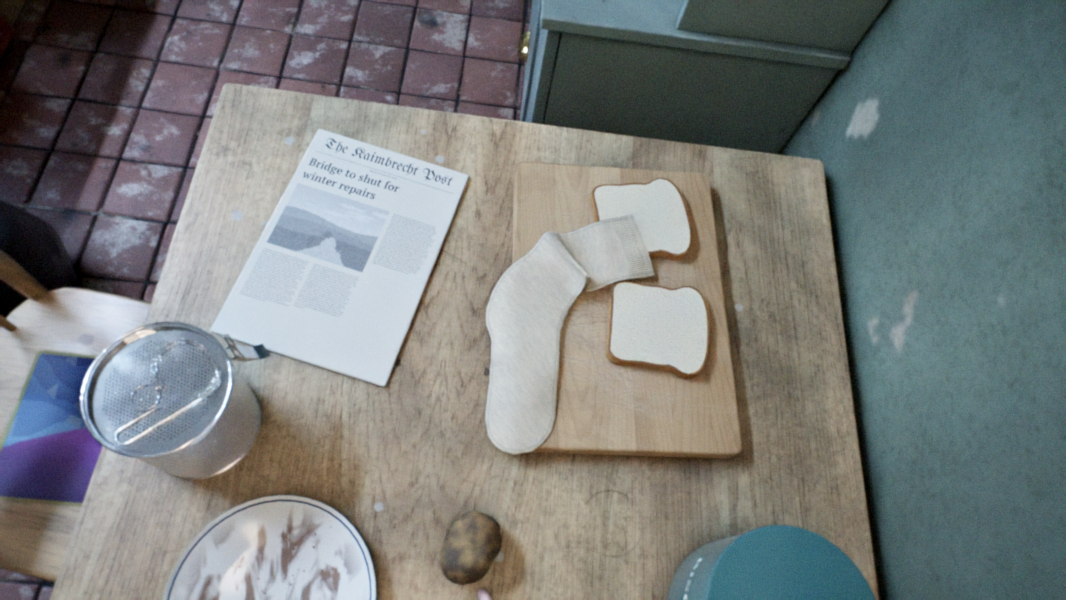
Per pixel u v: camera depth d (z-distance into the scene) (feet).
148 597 2.167
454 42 6.480
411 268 2.700
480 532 2.208
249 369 2.491
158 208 5.466
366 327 2.581
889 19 2.873
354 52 6.310
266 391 2.465
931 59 2.559
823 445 2.594
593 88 3.449
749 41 3.096
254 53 6.189
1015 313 2.022
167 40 6.171
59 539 3.105
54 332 3.482
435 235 2.770
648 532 2.399
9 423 3.279
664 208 2.821
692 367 2.545
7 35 5.893
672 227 2.787
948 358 2.280
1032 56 2.077
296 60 6.203
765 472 2.529
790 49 3.101
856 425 2.764
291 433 2.414
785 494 2.503
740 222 2.969
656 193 2.848
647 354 2.548
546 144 3.035
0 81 5.797
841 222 3.062
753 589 1.957
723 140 3.730
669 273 2.748
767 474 2.527
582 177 2.895
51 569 3.054
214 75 6.050
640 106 3.540
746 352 2.719
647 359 2.540
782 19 2.991
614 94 3.476
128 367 2.164
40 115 5.703
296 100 2.995
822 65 3.159
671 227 2.787
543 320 2.584
